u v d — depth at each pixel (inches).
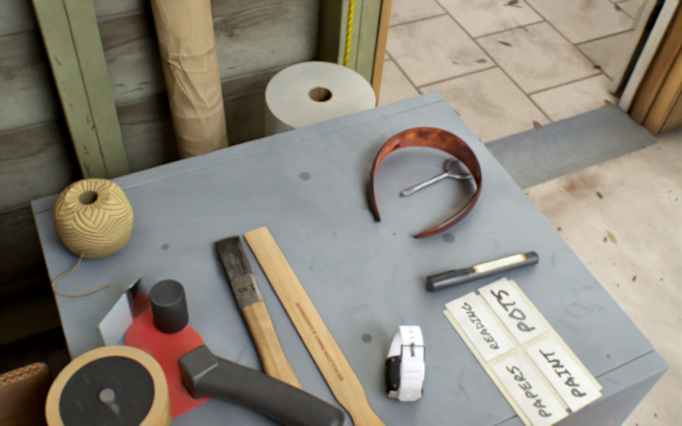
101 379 24.63
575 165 76.98
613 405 29.37
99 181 29.76
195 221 32.20
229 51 50.79
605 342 29.52
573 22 95.71
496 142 78.50
